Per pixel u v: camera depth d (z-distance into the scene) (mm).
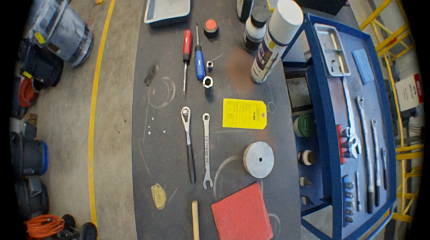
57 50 952
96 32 1481
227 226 374
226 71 452
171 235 379
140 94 440
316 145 770
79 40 1169
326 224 1158
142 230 378
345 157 400
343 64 465
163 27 478
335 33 472
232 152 415
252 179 404
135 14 1499
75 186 1184
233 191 399
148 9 444
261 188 401
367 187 403
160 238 376
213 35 458
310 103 804
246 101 437
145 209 388
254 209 385
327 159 479
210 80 388
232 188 401
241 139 421
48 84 1236
